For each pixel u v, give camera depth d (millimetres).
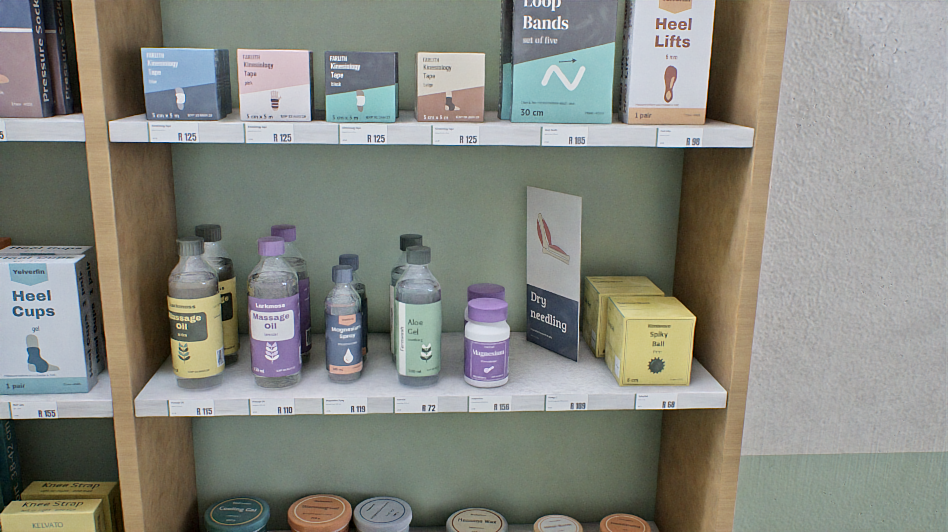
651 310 976
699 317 1056
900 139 1137
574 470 1221
